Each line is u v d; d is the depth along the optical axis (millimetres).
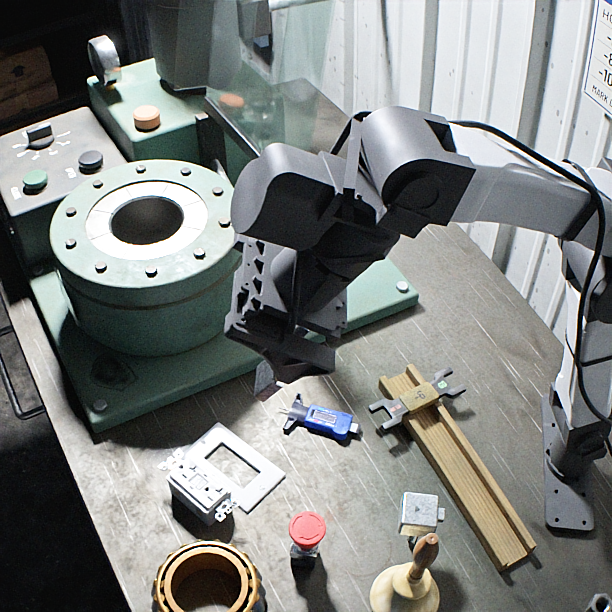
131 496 985
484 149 518
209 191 1023
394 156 501
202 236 976
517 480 927
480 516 901
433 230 1179
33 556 1914
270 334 642
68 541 1926
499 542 878
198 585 910
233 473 986
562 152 896
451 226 1181
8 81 2660
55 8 2509
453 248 1154
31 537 1944
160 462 1007
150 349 1035
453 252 1149
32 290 1170
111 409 1028
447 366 1034
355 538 917
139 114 1078
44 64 2675
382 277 1100
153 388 1039
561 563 856
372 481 955
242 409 1036
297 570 905
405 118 516
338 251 574
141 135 1084
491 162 509
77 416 1061
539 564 861
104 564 1882
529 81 876
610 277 578
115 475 1004
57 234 1011
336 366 1056
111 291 955
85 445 1034
